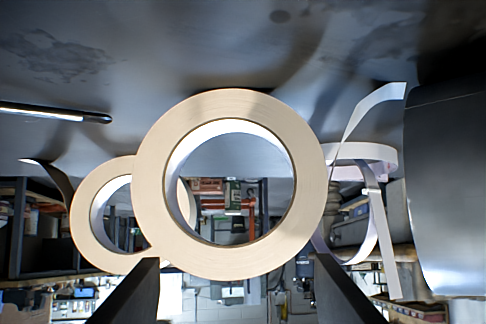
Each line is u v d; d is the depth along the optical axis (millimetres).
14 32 143
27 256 4328
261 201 3057
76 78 180
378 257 799
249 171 384
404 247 680
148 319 95
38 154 303
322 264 104
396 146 310
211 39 152
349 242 1200
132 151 302
